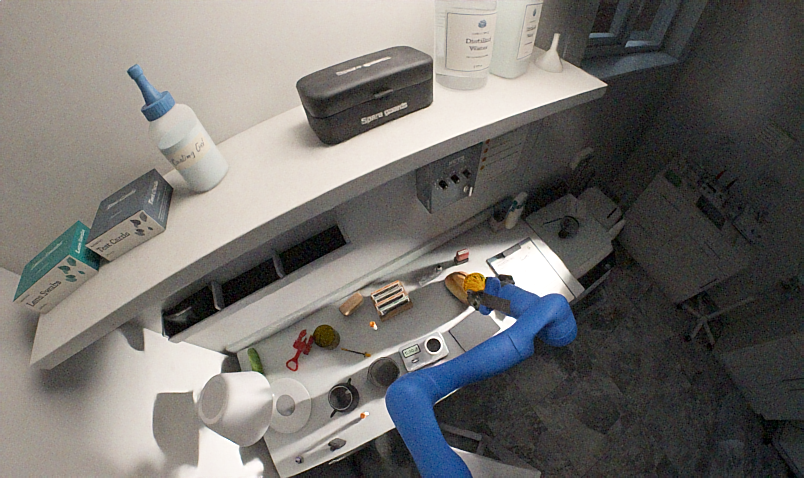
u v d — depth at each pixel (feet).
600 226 3.922
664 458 3.540
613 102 3.241
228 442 1.896
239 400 1.539
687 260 4.597
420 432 1.325
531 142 2.861
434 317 2.991
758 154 3.124
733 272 3.567
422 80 1.050
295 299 2.701
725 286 4.681
